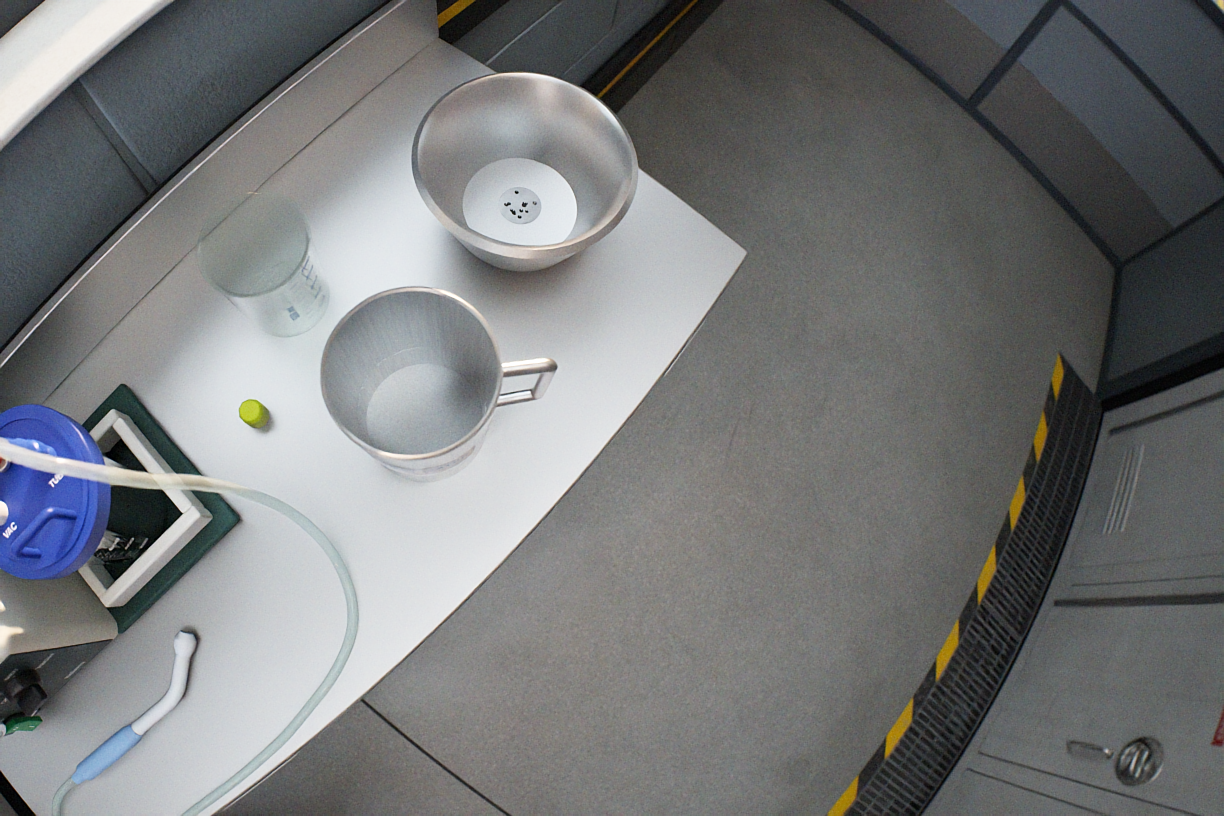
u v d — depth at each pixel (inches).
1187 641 17.53
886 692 39.44
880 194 58.89
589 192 22.27
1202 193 32.72
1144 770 14.65
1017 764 26.98
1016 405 47.42
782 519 48.12
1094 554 34.49
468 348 18.08
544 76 21.42
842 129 62.50
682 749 41.32
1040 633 35.74
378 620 18.91
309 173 25.36
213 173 22.60
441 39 27.56
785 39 68.24
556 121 22.39
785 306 55.50
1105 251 50.94
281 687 18.21
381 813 41.87
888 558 44.72
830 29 68.70
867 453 48.98
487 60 36.12
